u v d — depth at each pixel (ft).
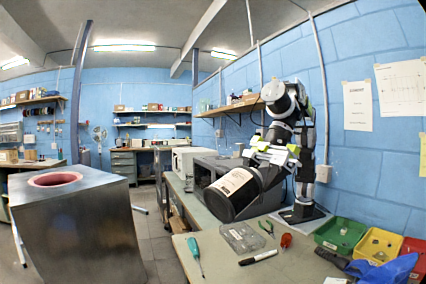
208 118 6.835
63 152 5.560
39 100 4.426
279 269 1.264
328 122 2.287
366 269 0.744
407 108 1.005
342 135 2.056
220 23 6.137
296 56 2.736
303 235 1.780
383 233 1.104
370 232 1.283
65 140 5.584
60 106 5.153
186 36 8.709
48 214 1.639
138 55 10.696
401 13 0.588
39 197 1.606
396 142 1.212
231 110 4.159
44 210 1.586
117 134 12.758
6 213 2.988
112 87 12.304
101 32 6.793
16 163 3.593
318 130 2.482
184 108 14.068
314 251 1.367
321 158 2.432
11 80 3.853
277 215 2.383
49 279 1.224
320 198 2.403
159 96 13.866
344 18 1.586
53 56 7.414
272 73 3.425
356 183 1.798
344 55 1.813
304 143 1.868
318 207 2.419
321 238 1.484
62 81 5.297
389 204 1.228
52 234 1.617
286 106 1.176
